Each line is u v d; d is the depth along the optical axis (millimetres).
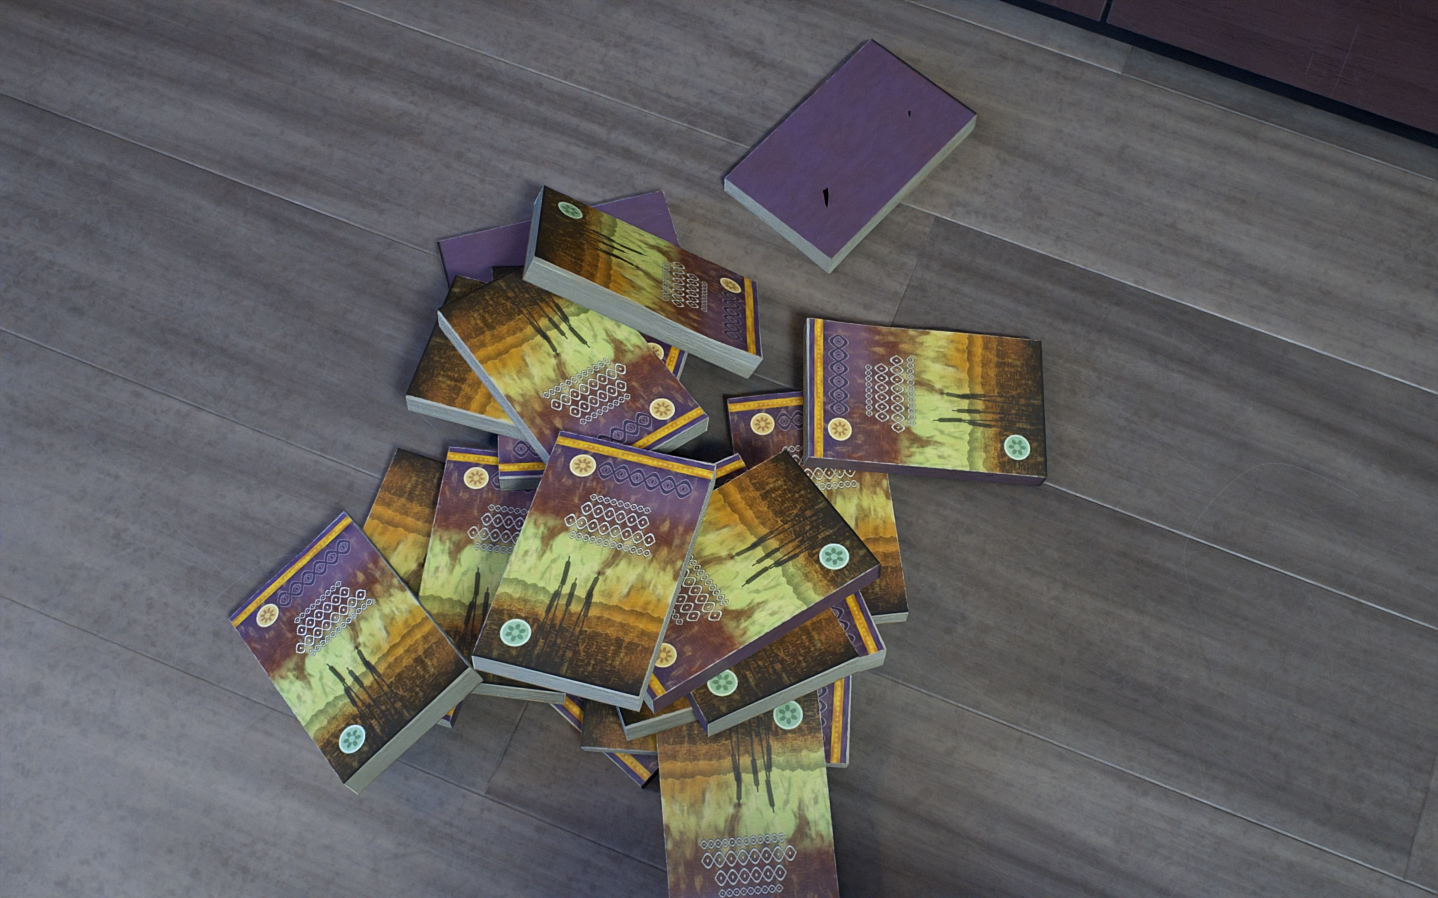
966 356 1396
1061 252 1468
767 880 1218
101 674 1317
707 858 1223
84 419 1395
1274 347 1438
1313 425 1413
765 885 1217
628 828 1281
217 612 1337
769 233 1470
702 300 1374
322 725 1240
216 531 1361
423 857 1271
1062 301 1451
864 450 1354
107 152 1487
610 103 1515
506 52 1533
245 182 1479
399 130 1501
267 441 1391
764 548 1246
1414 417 1417
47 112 1501
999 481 1381
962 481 1389
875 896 1266
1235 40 1403
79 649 1324
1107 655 1337
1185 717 1320
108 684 1314
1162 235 1476
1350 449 1405
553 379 1315
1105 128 1515
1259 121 1521
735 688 1208
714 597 1226
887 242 1468
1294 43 1382
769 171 1470
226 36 1533
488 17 1546
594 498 1245
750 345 1355
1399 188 1497
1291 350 1438
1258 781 1303
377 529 1343
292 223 1465
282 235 1460
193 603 1339
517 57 1531
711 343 1341
